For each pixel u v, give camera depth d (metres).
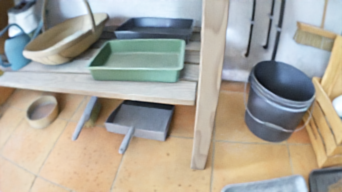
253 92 0.695
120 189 0.597
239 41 0.917
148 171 0.655
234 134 0.768
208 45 0.373
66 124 0.834
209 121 0.498
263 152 0.685
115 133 0.794
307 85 0.679
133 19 0.865
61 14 0.973
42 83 0.557
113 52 0.669
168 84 0.523
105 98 0.974
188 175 0.637
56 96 1.002
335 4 0.625
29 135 0.770
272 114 0.634
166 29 0.836
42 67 0.645
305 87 0.694
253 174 0.615
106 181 0.619
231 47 0.946
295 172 0.590
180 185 0.608
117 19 0.957
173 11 0.886
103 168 0.661
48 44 0.704
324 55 0.826
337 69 0.565
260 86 0.632
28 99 0.990
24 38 0.635
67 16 0.977
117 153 0.715
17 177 0.582
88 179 0.621
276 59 0.925
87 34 0.617
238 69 1.016
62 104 0.946
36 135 0.773
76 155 0.701
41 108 0.924
